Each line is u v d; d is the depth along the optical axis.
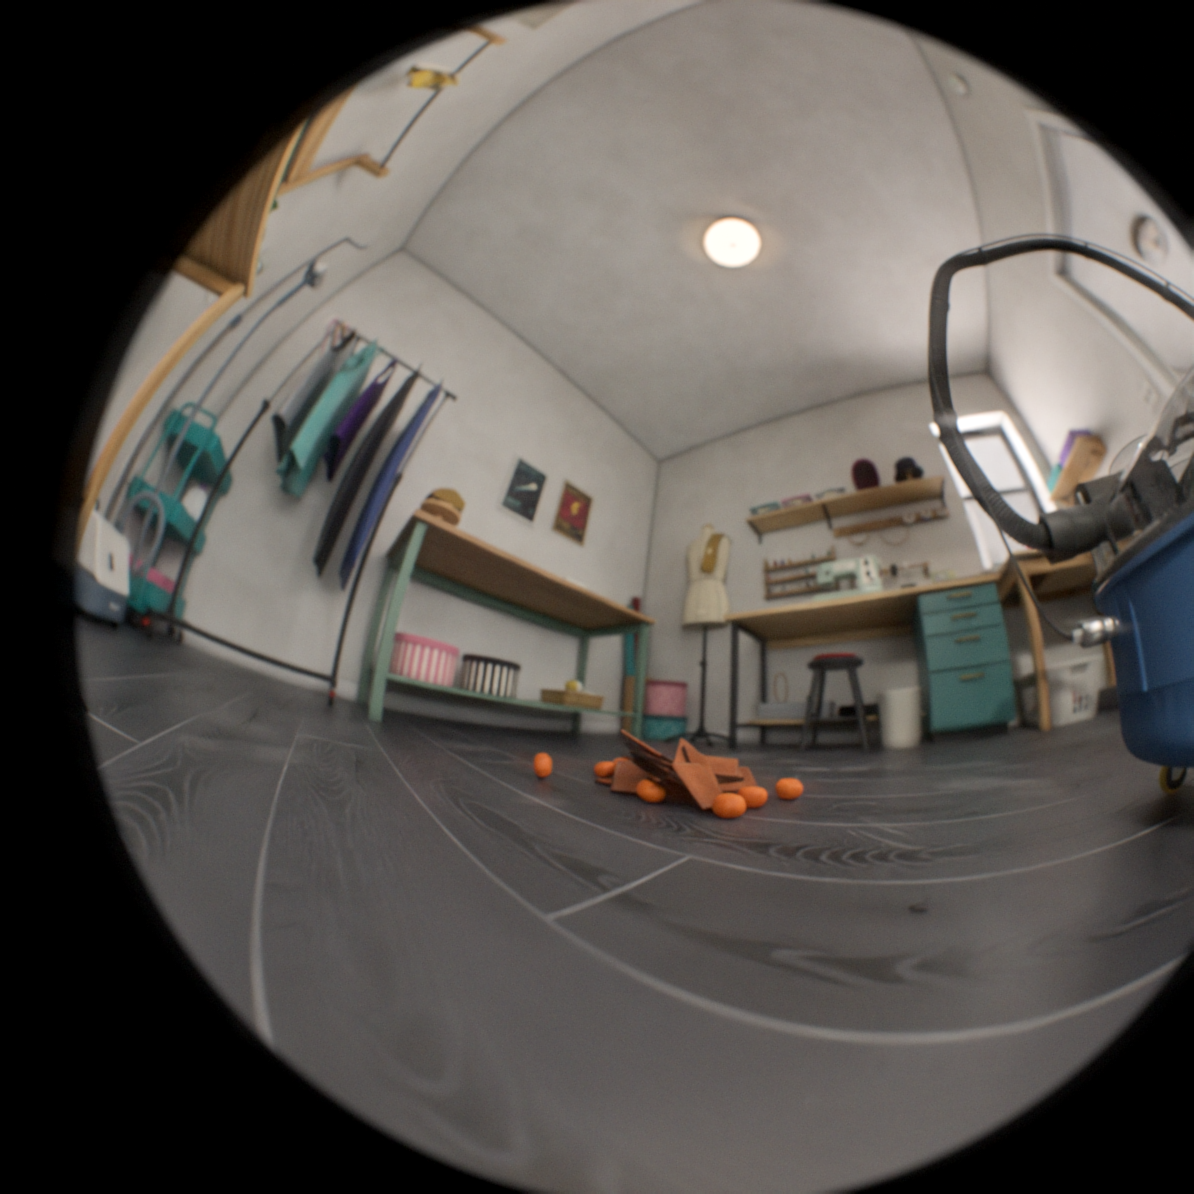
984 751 0.765
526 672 1.998
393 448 1.006
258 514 0.682
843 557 2.257
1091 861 0.084
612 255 1.528
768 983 0.104
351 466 0.765
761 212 1.189
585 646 2.343
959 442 0.299
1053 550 0.218
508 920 0.141
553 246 1.395
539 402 2.296
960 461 0.305
